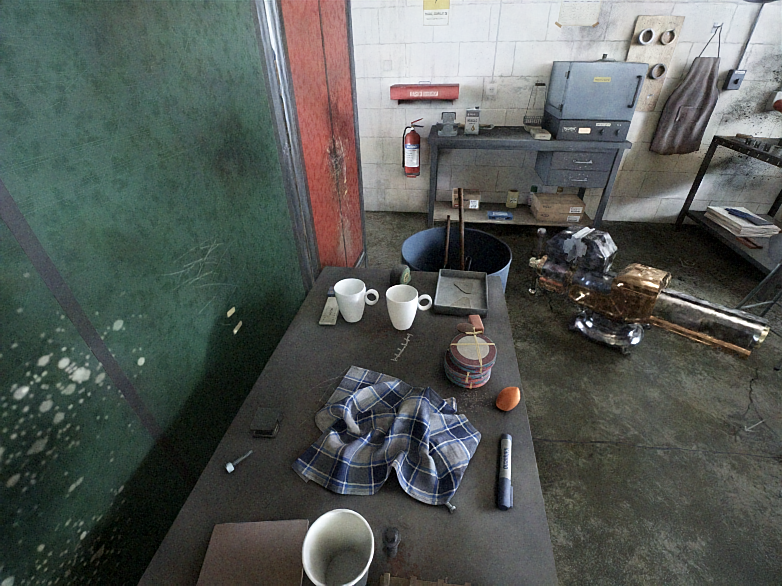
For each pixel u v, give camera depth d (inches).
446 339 35.51
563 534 47.95
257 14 38.64
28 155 18.09
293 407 29.03
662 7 98.20
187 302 31.33
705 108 107.46
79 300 21.52
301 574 19.23
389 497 22.94
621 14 100.69
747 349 60.30
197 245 32.13
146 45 24.82
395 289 36.70
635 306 72.25
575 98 94.87
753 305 78.79
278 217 47.78
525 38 107.76
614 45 105.19
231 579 19.01
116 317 24.24
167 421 29.71
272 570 19.36
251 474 24.37
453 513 22.03
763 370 71.17
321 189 63.44
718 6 95.88
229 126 35.49
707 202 126.68
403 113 125.51
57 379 20.43
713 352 75.98
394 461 23.54
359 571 19.33
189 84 29.45
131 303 25.42
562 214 117.91
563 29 104.98
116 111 23.00
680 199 127.63
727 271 103.68
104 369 23.53
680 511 49.66
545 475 54.94
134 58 23.95
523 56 110.52
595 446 58.71
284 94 47.36
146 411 27.33
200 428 34.17
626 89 91.80
